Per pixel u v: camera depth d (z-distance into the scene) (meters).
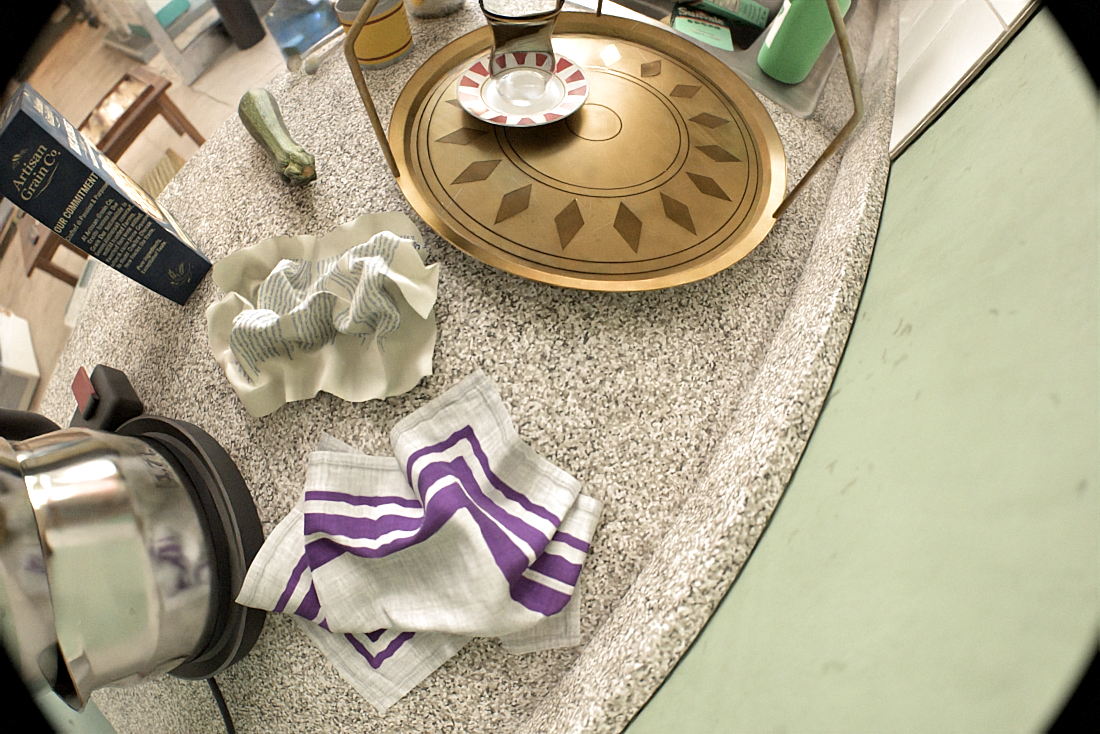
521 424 0.244
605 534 0.231
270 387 0.223
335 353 0.237
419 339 0.251
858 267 0.203
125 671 0.095
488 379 0.249
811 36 0.263
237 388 0.210
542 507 0.226
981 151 0.118
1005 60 0.096
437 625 0.195
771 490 0.171
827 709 0.073
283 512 0.223
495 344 0.255
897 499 0.103
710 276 0.252
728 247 0.275
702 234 0.278
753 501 0.170
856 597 0.094
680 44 0.320
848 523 0.120
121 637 0.099
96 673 0.076
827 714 0.072
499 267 0.246
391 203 0.276
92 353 0.238
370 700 0.196
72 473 0.108
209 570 0.171
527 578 0.208
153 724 0.162
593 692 0.162
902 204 0.194
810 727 0.073
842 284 0.199
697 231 0.278
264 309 0.219
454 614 0.197
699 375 0.255
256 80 1.448
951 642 0.053
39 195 0.096
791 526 0.153
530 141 0.291
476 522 0.197
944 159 0.155
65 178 0.108
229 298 0.222
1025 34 0.073
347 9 0.268
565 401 0.248
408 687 0.200
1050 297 0.064
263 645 0.199
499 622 0.188
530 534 0.211
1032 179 0.078
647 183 0.286
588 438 0.244
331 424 0.238
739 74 0.327
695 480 0.240
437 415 0.242
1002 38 0.092
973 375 0.092
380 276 0.212
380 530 0.209
